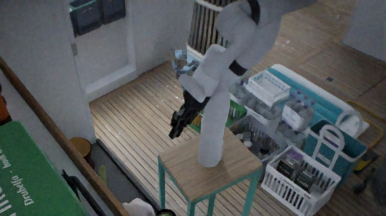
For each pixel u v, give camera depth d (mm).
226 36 843
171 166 1437
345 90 3009
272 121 2571
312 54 3362
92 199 551
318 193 2374
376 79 3070
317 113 2721
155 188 2516
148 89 3214
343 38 3413
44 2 1011
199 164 1432
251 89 2552
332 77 3129
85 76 3108
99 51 3042
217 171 1402
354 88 3018
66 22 1091
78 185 572
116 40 3079
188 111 986
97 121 3001
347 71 3168
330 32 3578
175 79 3273
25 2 979
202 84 917
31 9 1001
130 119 2986
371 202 2309
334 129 2082
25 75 1112
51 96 1215
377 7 3073
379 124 2736
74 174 633
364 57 3278
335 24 3664
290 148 2381
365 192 2360
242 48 845
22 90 749
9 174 501
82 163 606
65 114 1295
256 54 1061
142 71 3356
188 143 1509
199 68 916
